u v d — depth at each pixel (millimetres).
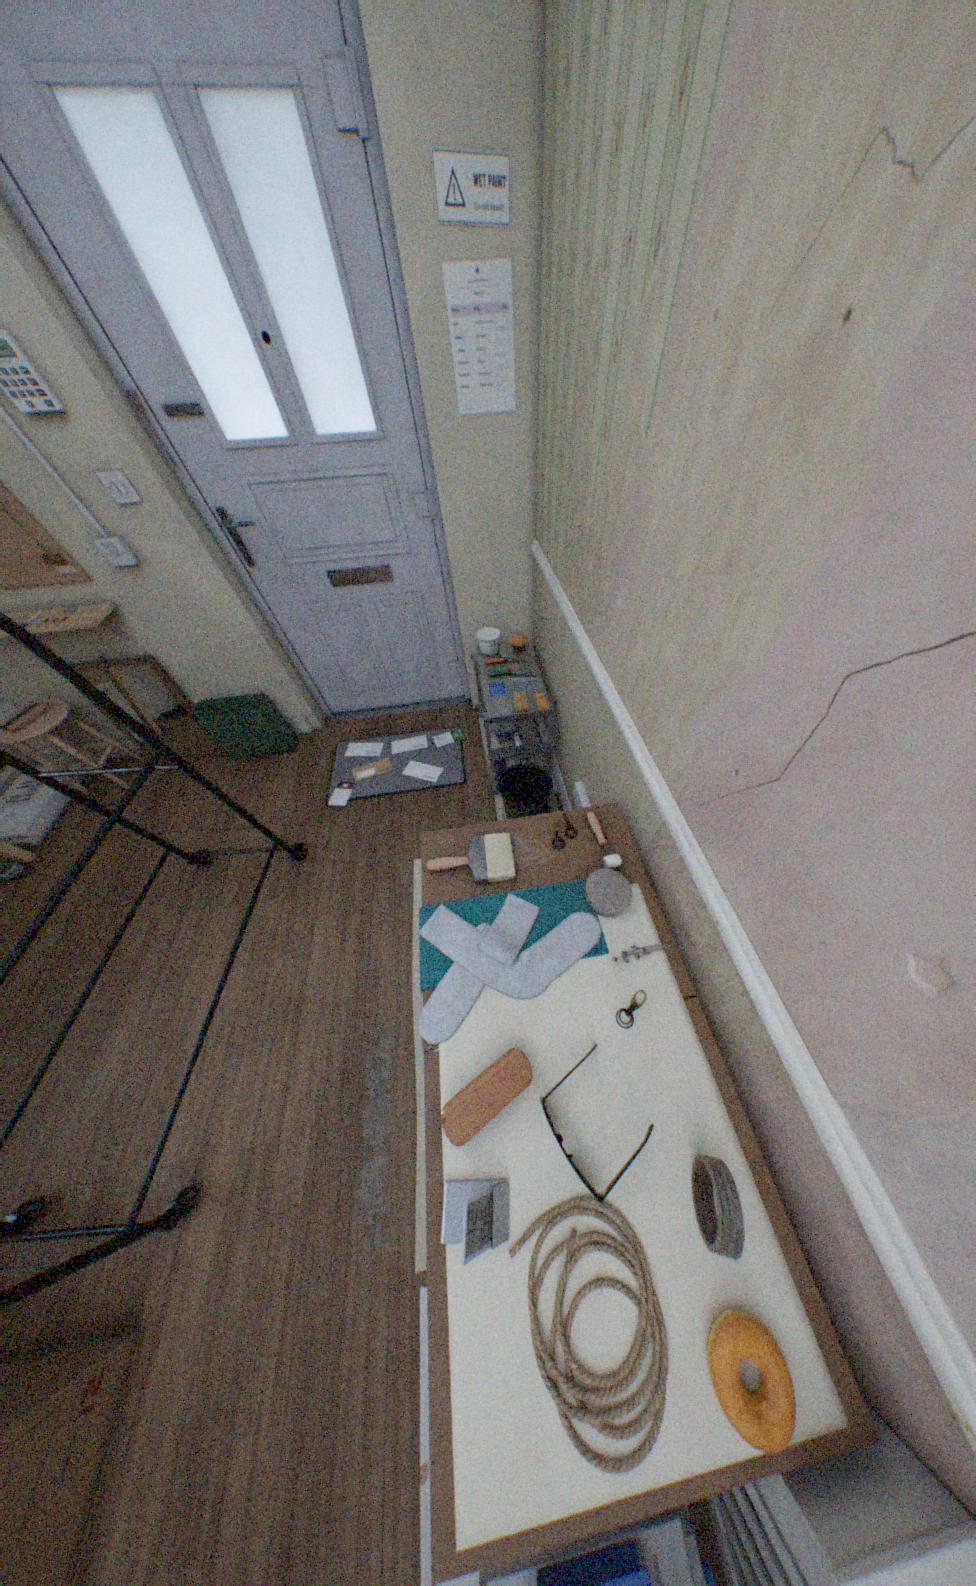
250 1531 775
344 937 1506
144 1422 855
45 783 1141
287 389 1221
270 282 1062
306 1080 1229
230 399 1226
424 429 1348
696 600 586
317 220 998
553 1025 680
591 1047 659
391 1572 747
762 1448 409
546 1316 485
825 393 349
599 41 612
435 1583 385
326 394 1253
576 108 717
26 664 1671
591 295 773
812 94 322
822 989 459
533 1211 541
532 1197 549
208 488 1384
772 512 425
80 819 1895
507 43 802
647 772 819
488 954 723
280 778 2030
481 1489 415
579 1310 487
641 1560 504
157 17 778
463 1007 695
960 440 264
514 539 1593
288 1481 807
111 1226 951
